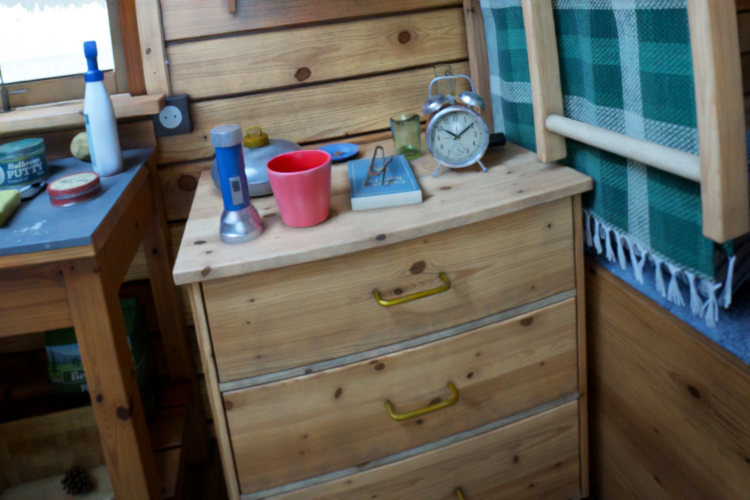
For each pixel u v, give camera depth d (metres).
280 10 0.980
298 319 0.580
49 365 0.746
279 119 0.980
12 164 0.694
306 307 0.582
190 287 0.557
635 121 0.557
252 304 0.570
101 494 0.629
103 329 0.516
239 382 0.568
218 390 0.563
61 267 0.513
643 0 0.523
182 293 0.943
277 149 0.815
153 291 0.865
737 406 0.451
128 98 0.905
